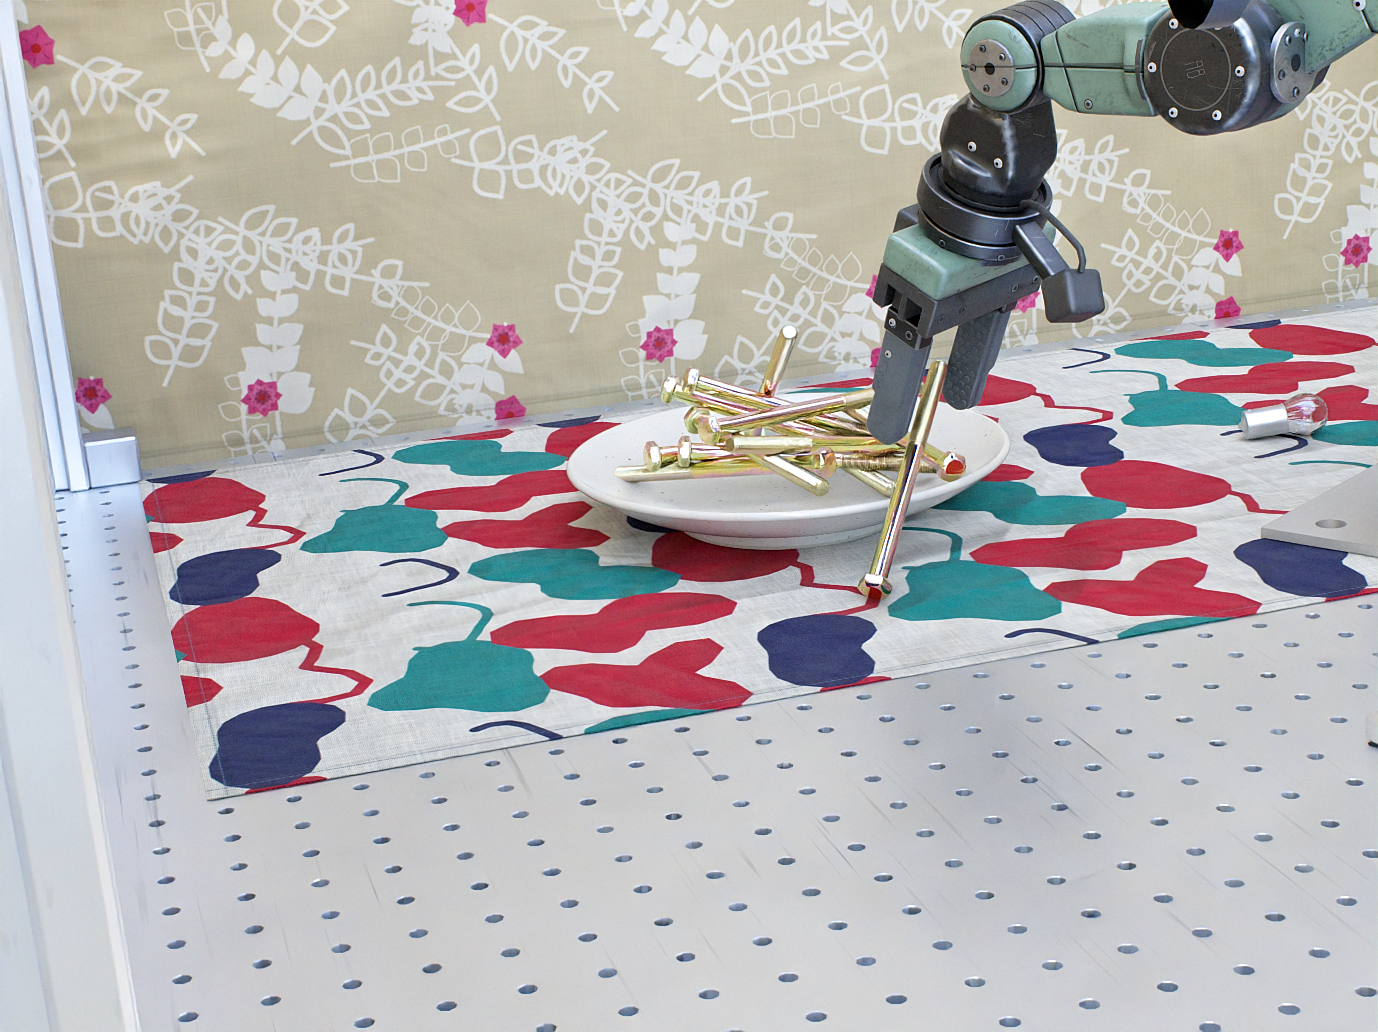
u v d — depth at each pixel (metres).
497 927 0.719
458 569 1.073
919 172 1.381
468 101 1.291
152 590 1.079
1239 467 1.142
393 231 1.299
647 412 1.336
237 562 1.109
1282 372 1.319
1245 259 1.462
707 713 0.879
